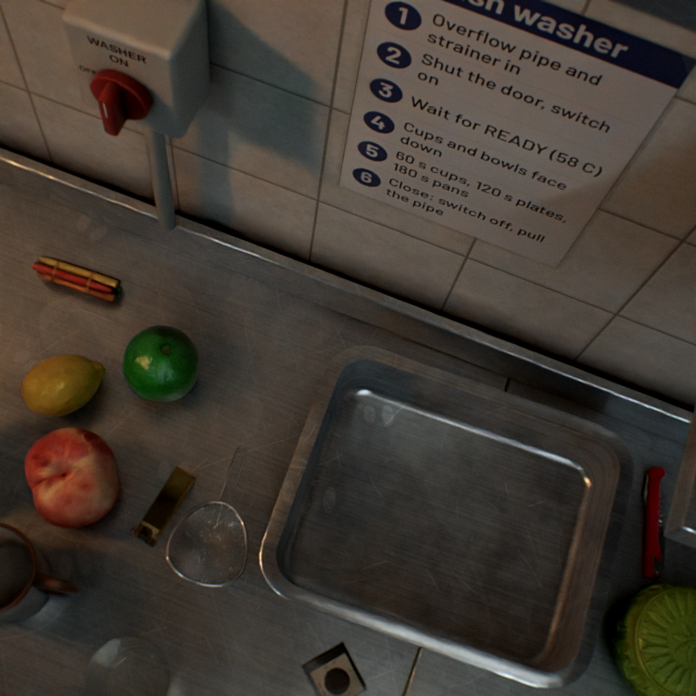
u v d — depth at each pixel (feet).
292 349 3.383
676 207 2.381
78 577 3.027
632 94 2.081
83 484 2.883
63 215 3.474
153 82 2.336
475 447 3.322
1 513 3.072
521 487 3.287
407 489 3.242
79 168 3.368
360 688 2.992
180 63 2.281
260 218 3.222
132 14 2.250
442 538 3.195
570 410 3.412
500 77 2.185
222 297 3.425
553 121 2.254
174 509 3.098
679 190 2.318
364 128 2.549
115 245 3.454
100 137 3.113
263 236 3.332
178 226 3.292
